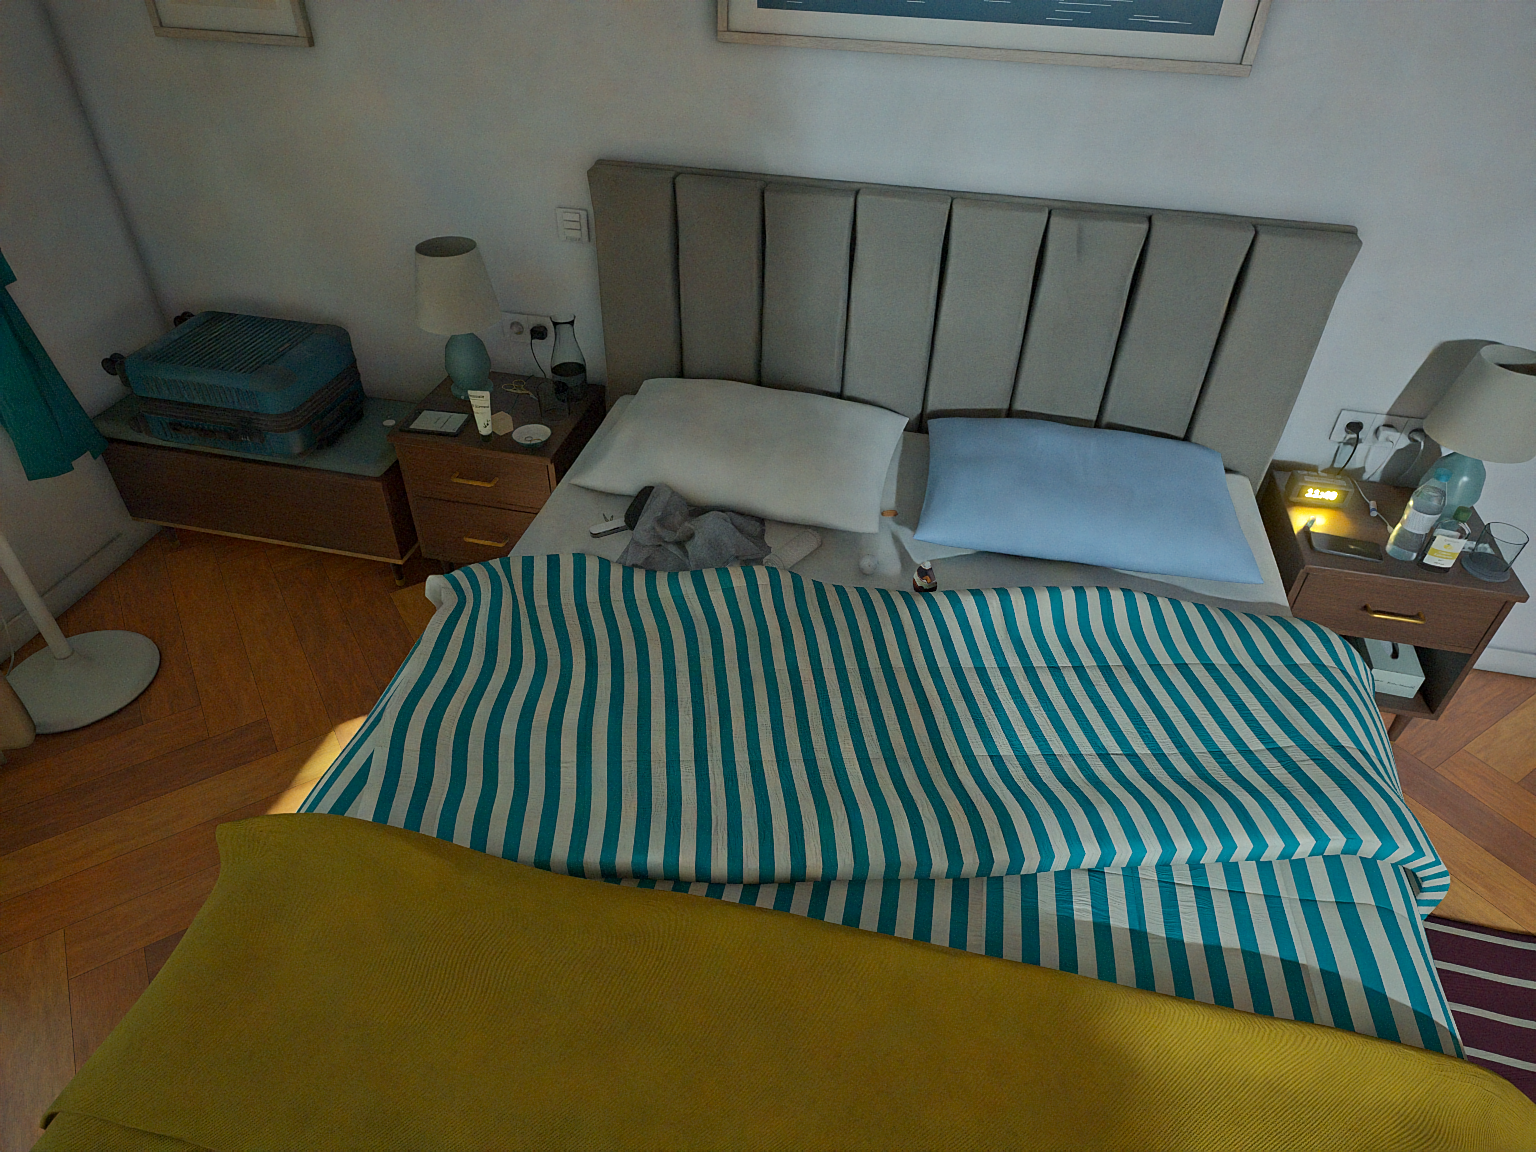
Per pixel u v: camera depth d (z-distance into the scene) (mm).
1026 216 2124
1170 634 1792
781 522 2147
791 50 2106
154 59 2437
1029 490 2026
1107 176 2122
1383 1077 1155
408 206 2530
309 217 2614
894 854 1381
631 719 1599
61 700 2417
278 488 2662
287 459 2511
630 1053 1185
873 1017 1224
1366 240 2087
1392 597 2142
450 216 2522
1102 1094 1157
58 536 2686
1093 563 2005
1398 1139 1120
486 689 1644
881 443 2240
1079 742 1580
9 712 2255
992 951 1321
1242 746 1580
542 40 2206
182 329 2576
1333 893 1398
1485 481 2351
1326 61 1909
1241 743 1585
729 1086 1157
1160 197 2124
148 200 2692
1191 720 1624
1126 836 1413
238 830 1429
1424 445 2321
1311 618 2220
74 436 2505
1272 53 1921
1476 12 1813
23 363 2353
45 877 2067
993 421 2274
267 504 2710
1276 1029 1175
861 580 1991
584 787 1484
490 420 2416
